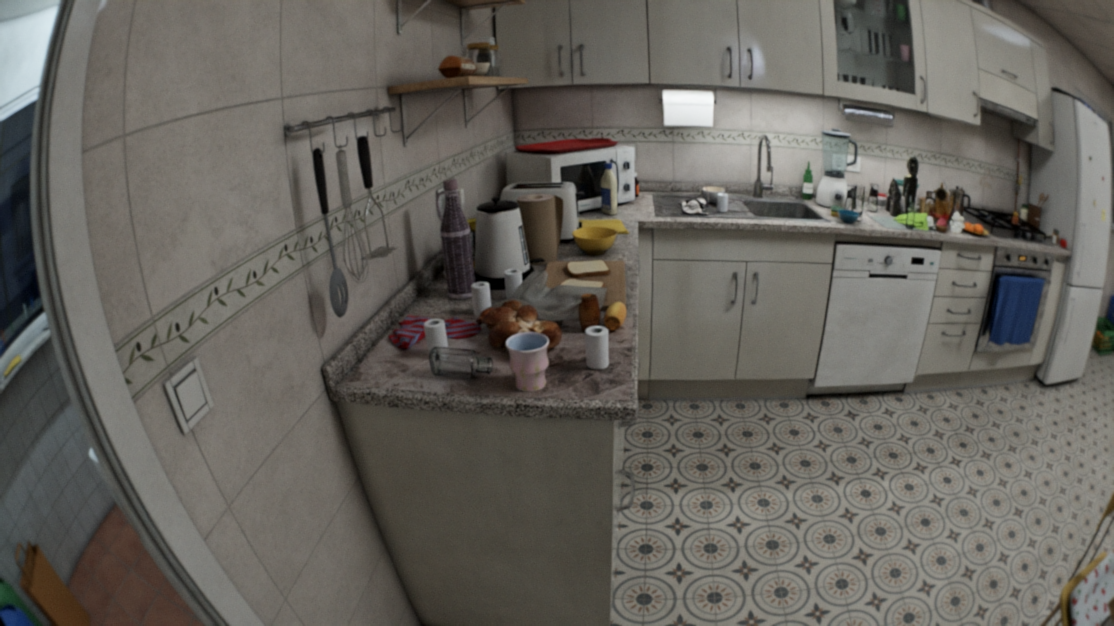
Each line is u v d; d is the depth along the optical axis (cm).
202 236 62.9
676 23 203.4
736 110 245.3
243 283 73.7
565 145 240.2
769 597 140.5
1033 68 168.1
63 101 26.7
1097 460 131.2
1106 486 107.3
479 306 129.6
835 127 240.5
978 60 179.7
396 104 127.9
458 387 100.4
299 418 89.6
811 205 237.6
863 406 232.7
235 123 67.4
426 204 153.8
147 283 51.2
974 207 239.8
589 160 218.0
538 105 256.2
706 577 152.6
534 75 219.7
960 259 200.7
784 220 209.9
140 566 125.5
